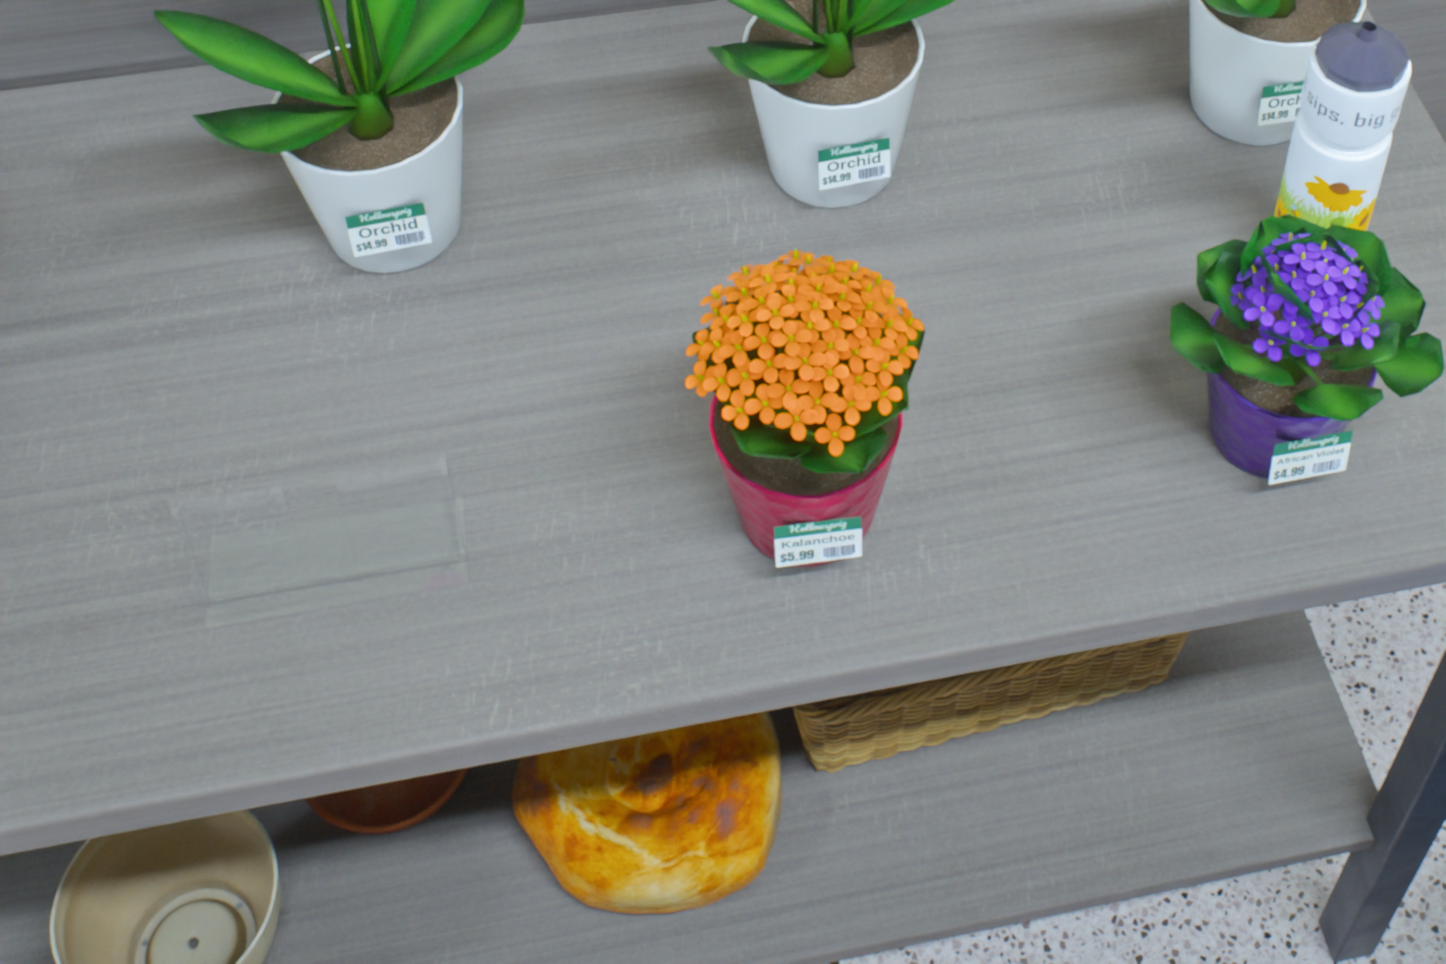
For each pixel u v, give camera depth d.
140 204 1.316
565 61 1.427
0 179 1.330
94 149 1.352
